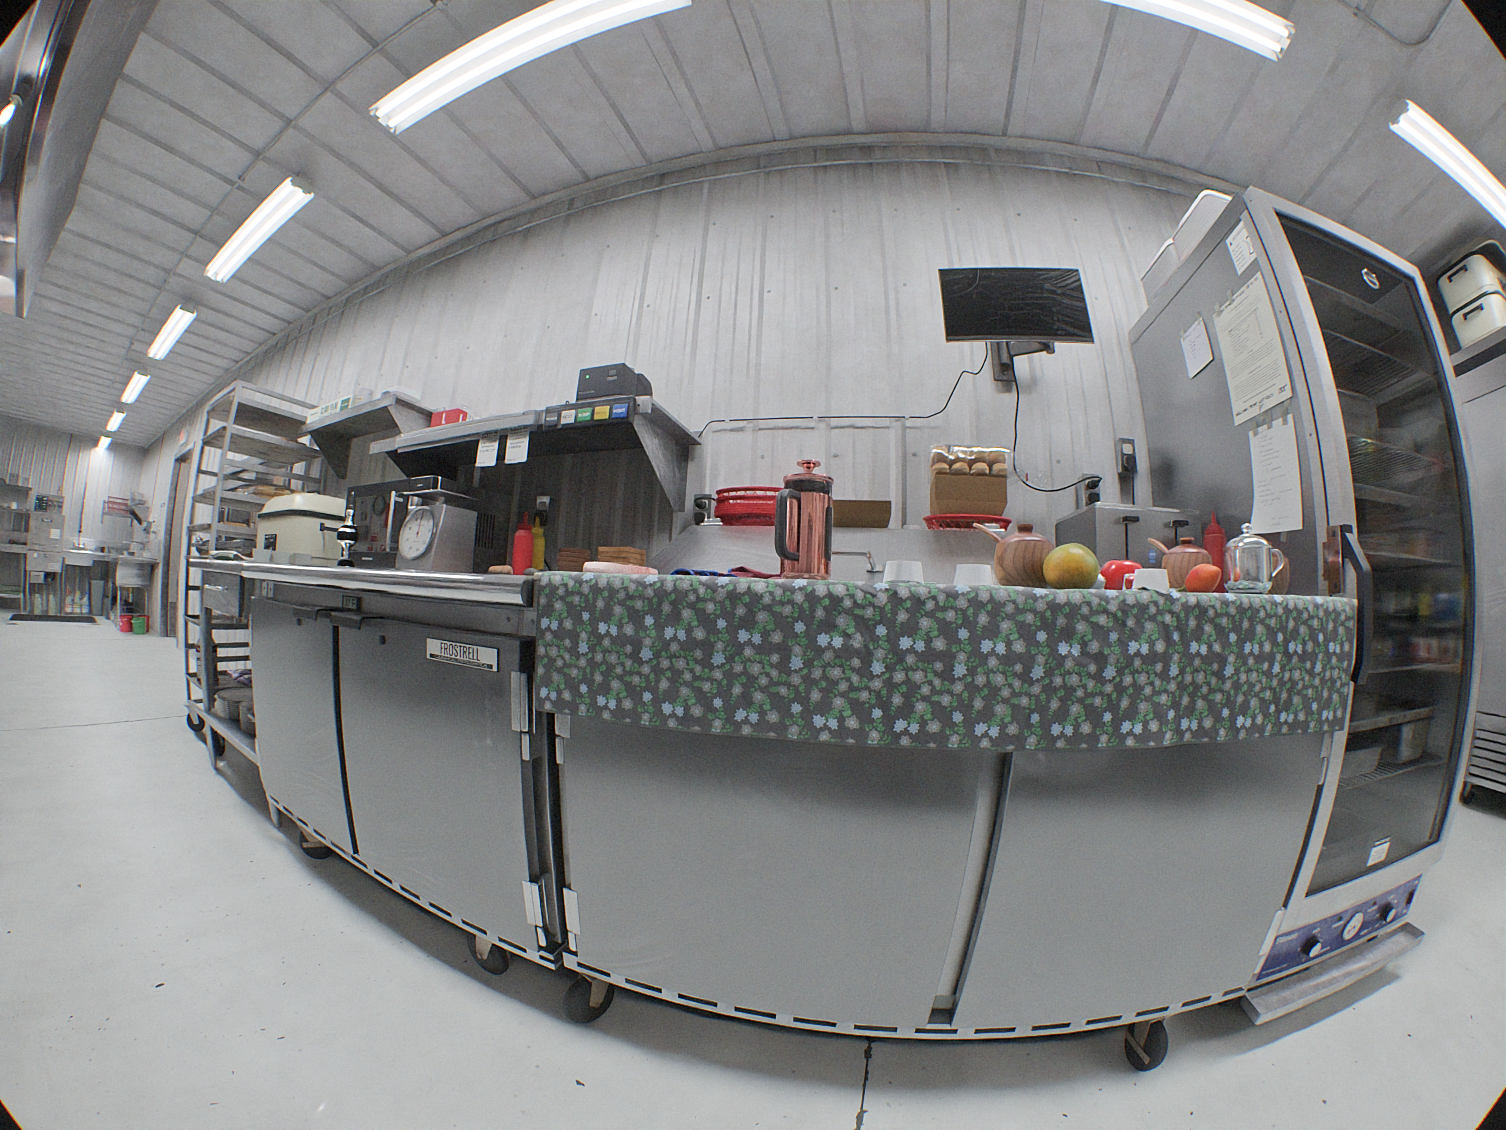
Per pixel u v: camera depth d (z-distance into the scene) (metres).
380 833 0.864
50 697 0.960
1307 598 0.455
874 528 1.193
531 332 1.846
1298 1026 0.331
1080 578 0.578
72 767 0.683
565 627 0.727
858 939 0.631
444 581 0.785
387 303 2.173
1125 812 0.548
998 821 0.616
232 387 1.498
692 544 1.170
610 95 1.311
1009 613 0.579
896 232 1.495
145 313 1.609
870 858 0.638
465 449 1.638
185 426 3.337
